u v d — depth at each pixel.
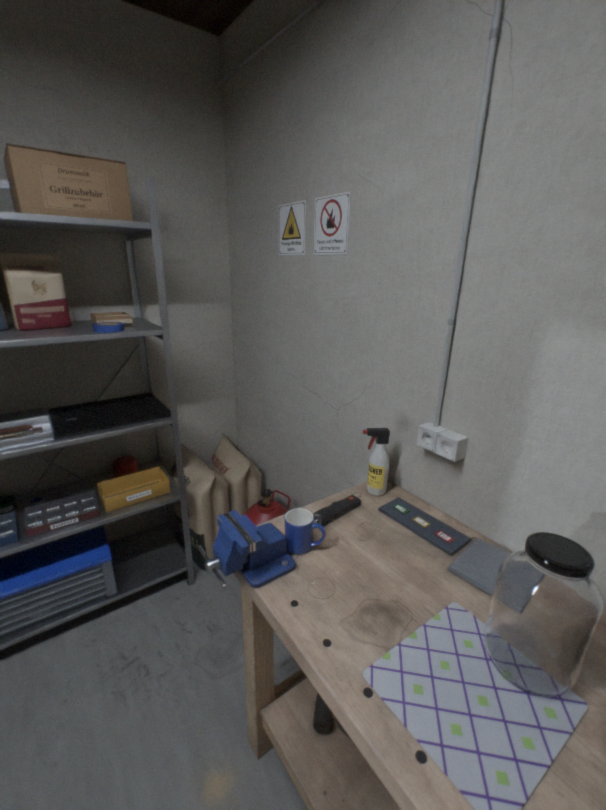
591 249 0.801
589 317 0.826
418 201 1.108
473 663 0.759
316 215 1.471
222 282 2.146
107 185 1.425
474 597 0.915
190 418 2.273
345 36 1.210
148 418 1.703
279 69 1.494
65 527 1.631
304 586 0.936
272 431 2.091
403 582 0.954
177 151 1.833
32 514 1.638
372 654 0.776
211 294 2.129
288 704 1.277
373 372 1.383
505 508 1.065
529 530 1.021
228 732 1.413
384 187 1.196
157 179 1.818
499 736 0.641
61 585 1.686
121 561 2.041
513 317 0.953
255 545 0.901
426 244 1.113
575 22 0.755
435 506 1.265
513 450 1.016
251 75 1.649
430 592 0.927
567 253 0.837
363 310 1.367
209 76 1.819
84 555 1.763
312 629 0.826
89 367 1.883
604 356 0.817
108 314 1.805
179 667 1.635
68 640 1.741
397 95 1.100
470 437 1.113
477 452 1.103
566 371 0.880
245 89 1.704
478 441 1.094
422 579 0.965
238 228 1.983
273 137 1.604
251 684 1.232
